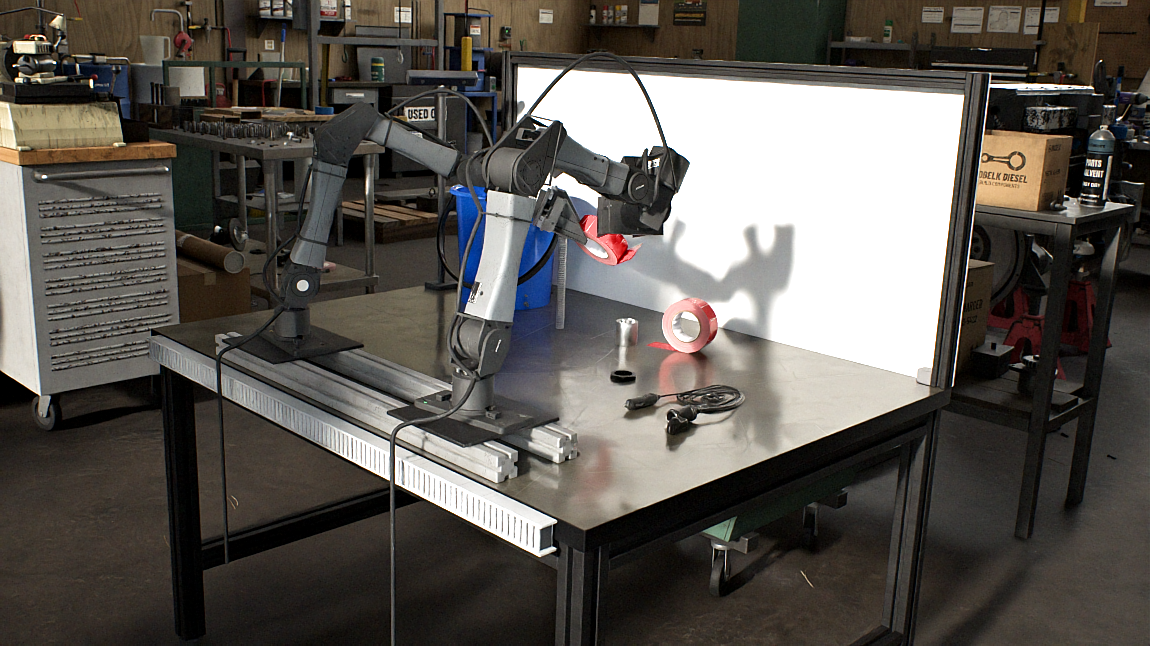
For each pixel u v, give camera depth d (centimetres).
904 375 216.8
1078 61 709.1
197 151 742.4
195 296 436.3
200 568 244.6
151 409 399.4
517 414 169.5
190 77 896.8
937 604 277.9
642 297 264.5
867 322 221.6
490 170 167.5
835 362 224.1
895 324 217.1
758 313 240.6
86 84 355.6
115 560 286.1
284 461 355.5
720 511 166.5
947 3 981.9
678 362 220.3
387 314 250.1
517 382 204.0
